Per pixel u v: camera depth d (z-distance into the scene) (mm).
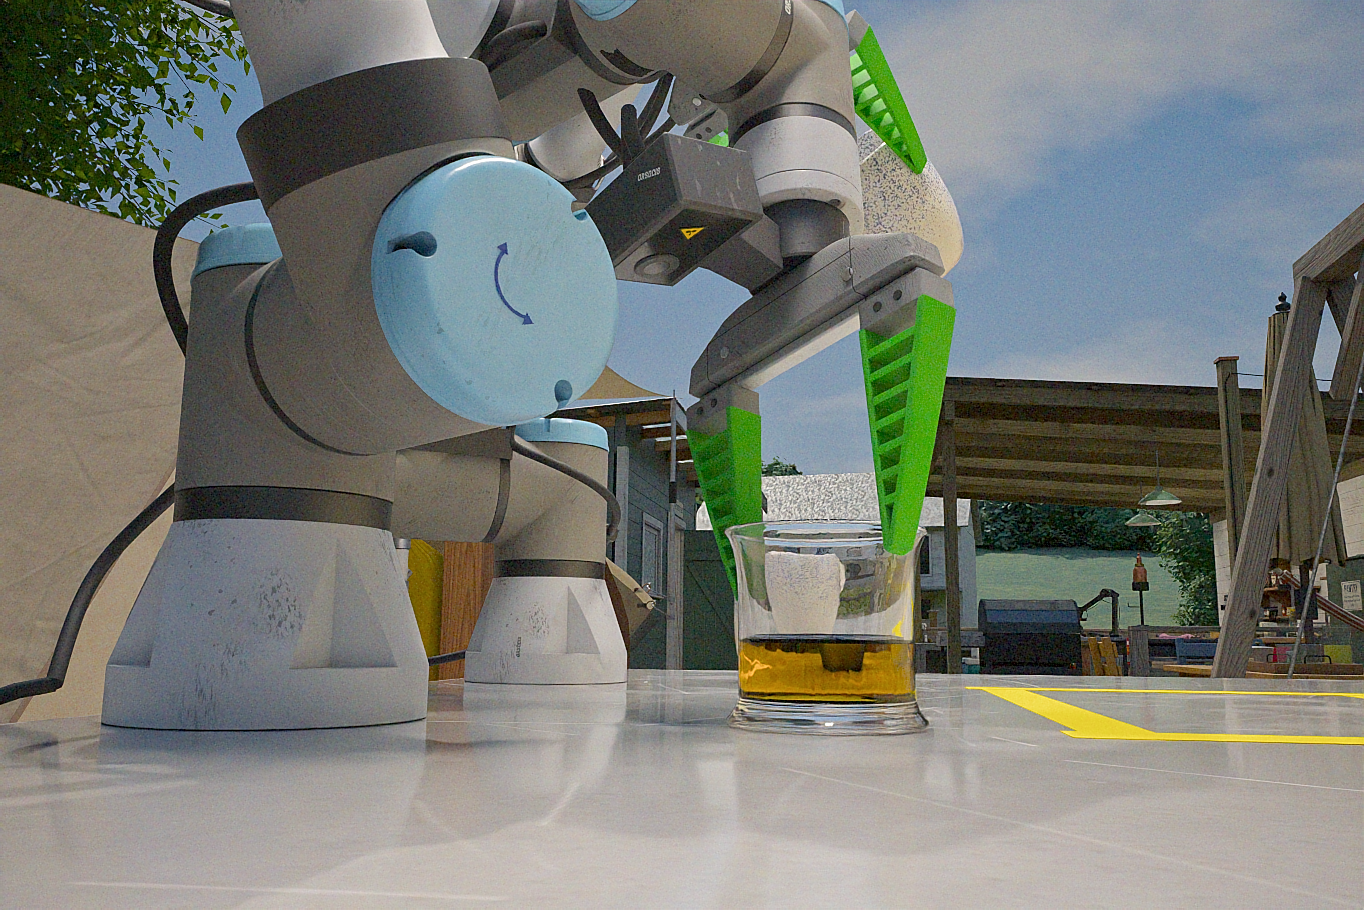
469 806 224
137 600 430
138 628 428
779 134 488
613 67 497
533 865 167
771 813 219
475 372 336
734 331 505
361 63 346
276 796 235
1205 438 8534
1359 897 152
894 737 391
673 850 180
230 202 434
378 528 456
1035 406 8204
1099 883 159
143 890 149
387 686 426
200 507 426
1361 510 8583
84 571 2856
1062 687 823
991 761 317
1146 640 6208
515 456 815
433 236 330
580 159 813
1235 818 219
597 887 153
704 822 208
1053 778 279
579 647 808
